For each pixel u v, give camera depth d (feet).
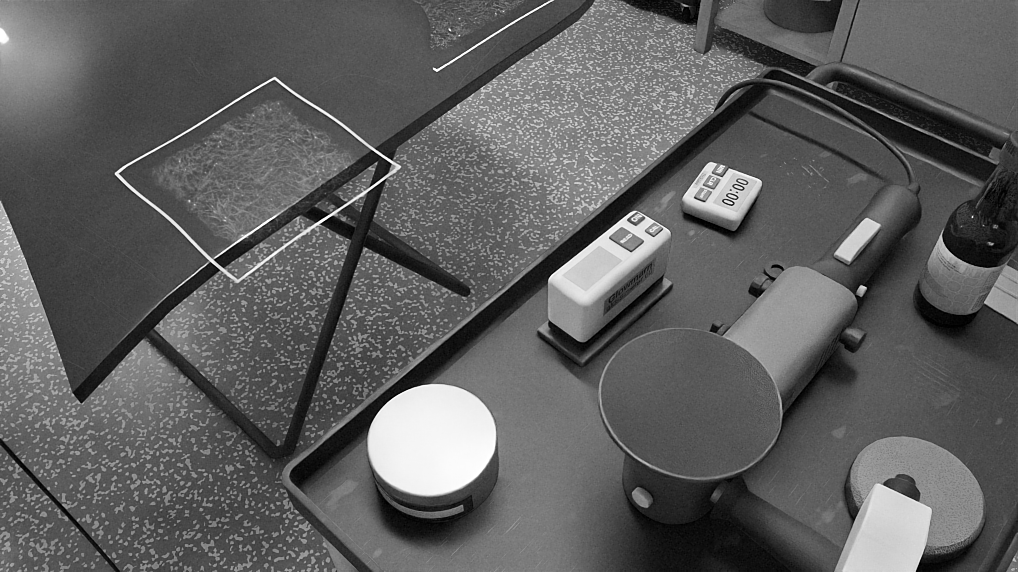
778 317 2.271
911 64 7.071
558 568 2.085
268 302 6.480
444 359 2.490
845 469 2.243
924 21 6.785
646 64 8.439
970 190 2.948
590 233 2.802
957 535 2.025
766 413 1.891
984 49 6.581
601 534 2.141
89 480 5.495
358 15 3.782
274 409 5.833
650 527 2.150
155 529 5.258
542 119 7.890
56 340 2.701
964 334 2.530
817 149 3.111
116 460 5.591
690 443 1.845
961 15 6.555
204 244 2.937
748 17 8.249
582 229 2.742
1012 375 2.428
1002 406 2.359
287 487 2.140
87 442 5.688
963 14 6.540
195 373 5.954
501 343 2.551
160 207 3.037
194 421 5.782
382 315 6.368
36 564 5.117
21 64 3.547
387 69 3.541
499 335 2.572
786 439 2.309
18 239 2.961
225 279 6.649
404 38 3.683
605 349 2.527
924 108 3.147
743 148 3.124
